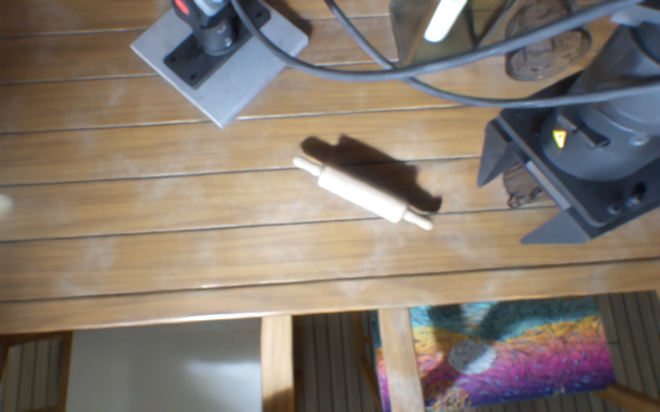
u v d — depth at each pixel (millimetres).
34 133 522
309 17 560
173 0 415
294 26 537
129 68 542
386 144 520
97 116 527
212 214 500
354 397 1138
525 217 500
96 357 729
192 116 528
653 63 133
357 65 544
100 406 711
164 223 497
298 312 476
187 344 734
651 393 1143
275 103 532
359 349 1138
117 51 548
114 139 520
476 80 540
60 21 557
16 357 1159
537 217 500
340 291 479
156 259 487
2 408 1129
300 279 483
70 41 551
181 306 475
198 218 498
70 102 531
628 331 1179
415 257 489
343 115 528
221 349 732
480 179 316
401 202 462
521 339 737
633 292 1203
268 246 491
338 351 1165
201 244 491
